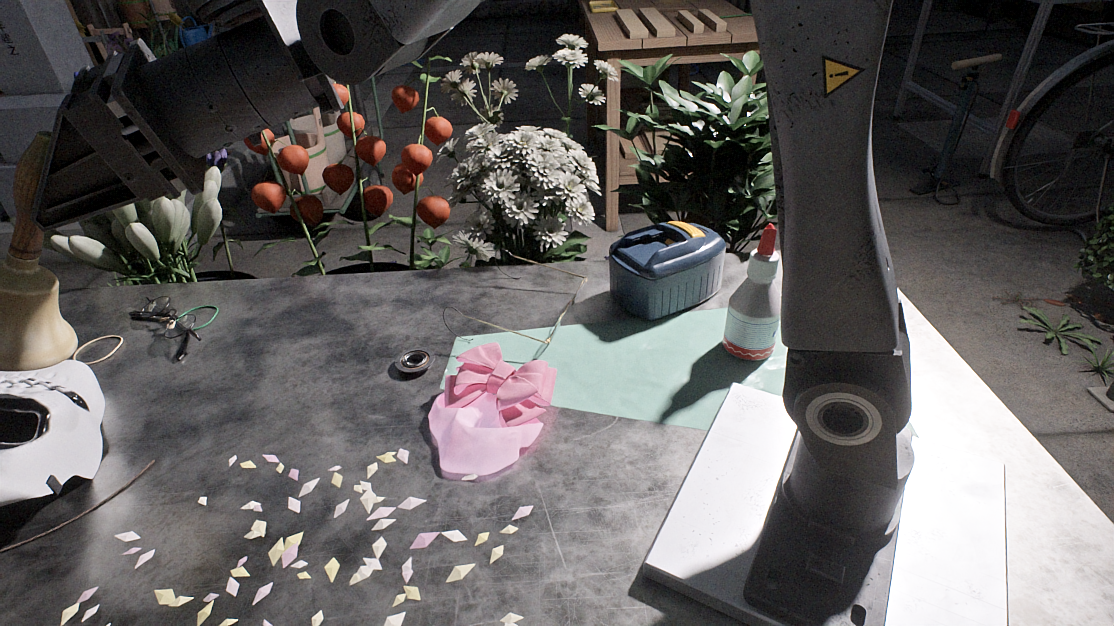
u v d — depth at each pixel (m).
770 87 0.277
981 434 0.494
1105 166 2.211
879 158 3.141
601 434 0.514
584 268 0.736
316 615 0.395
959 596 0.371
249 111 0.401
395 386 0.577
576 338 0.624
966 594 0.372
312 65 0.391
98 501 0.483
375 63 0.352
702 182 0.796
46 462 0.454
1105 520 0.426
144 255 0.778
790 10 0.255
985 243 2.401
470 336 0.636
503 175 0.722
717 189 0.777
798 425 0.351
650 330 0.629
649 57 2.251
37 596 0.419
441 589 0.408
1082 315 2.001
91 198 0.412
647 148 2.697
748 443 0.478
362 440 0.522
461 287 0.715
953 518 0.415
